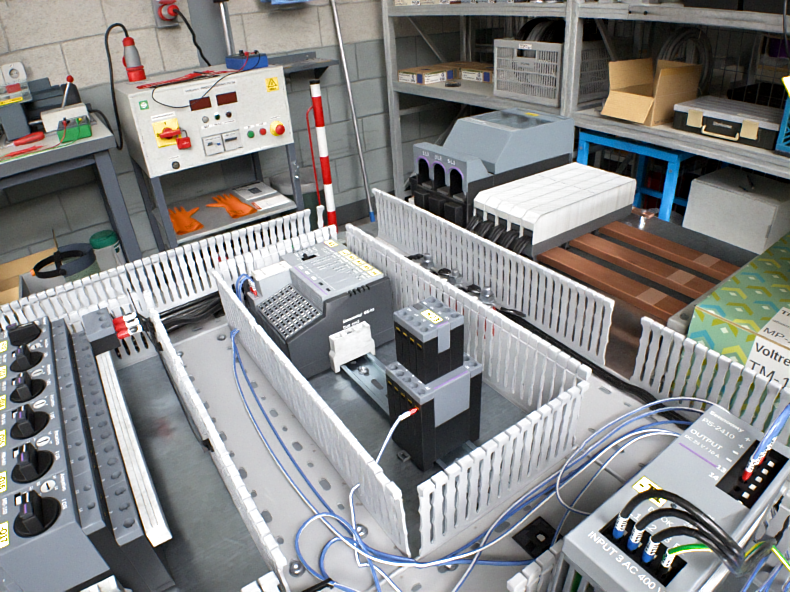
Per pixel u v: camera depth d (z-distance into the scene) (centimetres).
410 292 54.3
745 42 235.1
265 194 231.5
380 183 309.4
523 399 44.1
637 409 41.2
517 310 56.2
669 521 20.5
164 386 50.6
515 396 44.9
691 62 199.1
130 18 200.0
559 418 36.0
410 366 37.4
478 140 66.1
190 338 56.9
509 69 200.5
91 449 33.5
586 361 48.9
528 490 37.3
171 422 46.1
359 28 260.3
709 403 37.5
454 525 35.5
